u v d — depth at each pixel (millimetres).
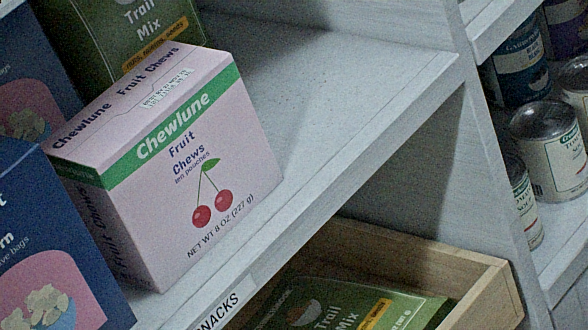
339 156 1208
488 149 1362
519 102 1740
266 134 1260
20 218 996
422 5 1268
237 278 1123
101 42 1272
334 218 1559
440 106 1351
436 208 1470
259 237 1151
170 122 1087
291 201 1177
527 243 1456
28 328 1024
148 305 1121
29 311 1021
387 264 1550
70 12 1246
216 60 1114
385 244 1525
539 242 1551
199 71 1108
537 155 1555
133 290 1140
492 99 1757
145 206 1089
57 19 1254
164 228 1110
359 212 1557
